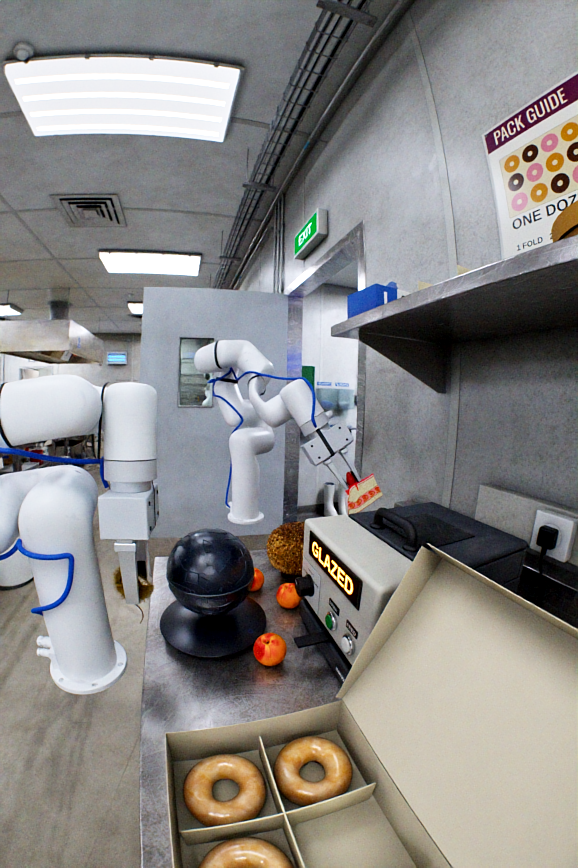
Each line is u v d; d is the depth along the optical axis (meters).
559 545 0.469
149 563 2.139
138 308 5.509
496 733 0.170
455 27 0.539
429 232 0.872
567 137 0.395
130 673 1.241
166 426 2.091
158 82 1.082
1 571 1.667
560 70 0.342
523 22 0.354
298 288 2.066
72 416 0.329
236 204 2.466
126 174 1.920
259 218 2.713
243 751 0.286
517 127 0.498
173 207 2.460
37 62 0.794
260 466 2.256
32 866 0.317
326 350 3.491
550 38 0.321
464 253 0.752
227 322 2.117
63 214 2.302
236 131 1.583
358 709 0.290
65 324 4.198
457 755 0.180
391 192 1.027
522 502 0.583
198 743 0.269
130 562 0.380
